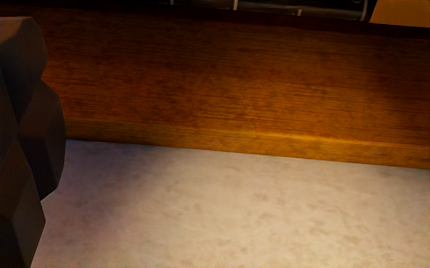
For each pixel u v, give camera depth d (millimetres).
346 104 320
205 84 321
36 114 76
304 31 336
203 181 323
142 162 325
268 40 333
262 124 314
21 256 70
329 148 317
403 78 328
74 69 321
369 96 323
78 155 325
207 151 329
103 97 316
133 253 307
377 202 323
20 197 69
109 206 315
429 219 320
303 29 337
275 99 320
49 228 310
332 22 339
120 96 316
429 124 318
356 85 325
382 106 321
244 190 322
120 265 304
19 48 70
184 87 320
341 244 313
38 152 76
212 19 337
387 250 313
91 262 304
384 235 316
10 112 67
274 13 319
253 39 333
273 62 328
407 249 314
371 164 327
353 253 312
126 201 317
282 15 340
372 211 321
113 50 326
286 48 332
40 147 76
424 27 319
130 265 304
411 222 319
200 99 318
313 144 315
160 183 321
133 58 325
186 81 321
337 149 318
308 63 329
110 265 304
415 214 321
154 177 322
